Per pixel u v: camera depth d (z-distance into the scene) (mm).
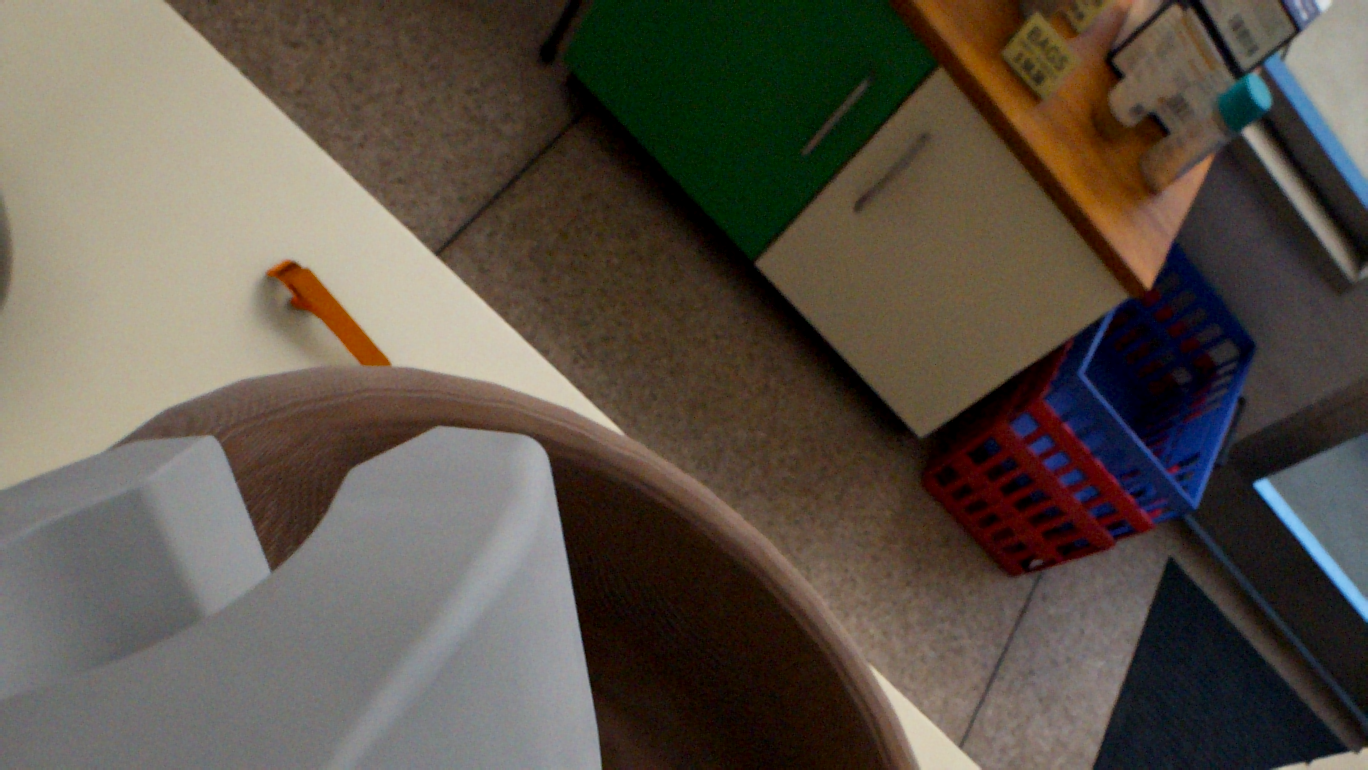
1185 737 2045
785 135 1444
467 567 123
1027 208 1375
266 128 548
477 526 132
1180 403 1968
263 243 535
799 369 1727
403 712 107
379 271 564
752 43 1371
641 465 494
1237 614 2223
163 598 157
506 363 592
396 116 1440
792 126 1430
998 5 1327
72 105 501
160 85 524
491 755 126
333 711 104
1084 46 1410
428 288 577
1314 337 1775
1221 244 1729
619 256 1586
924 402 1671
